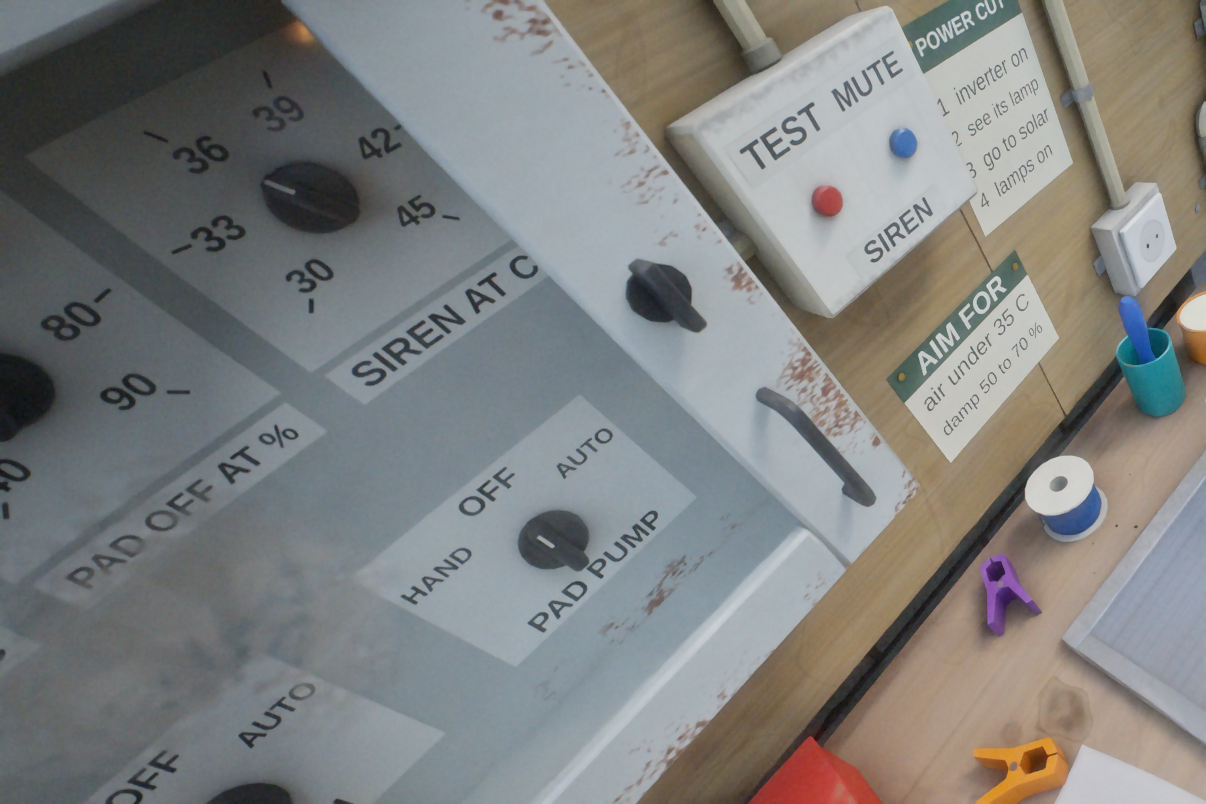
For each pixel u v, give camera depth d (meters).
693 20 0.446
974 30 0.613
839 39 0.465
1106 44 0.744
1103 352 0.869
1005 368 0.743
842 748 0.655
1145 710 0.582
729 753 0.593
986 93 0.639
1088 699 0.607
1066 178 0.746
